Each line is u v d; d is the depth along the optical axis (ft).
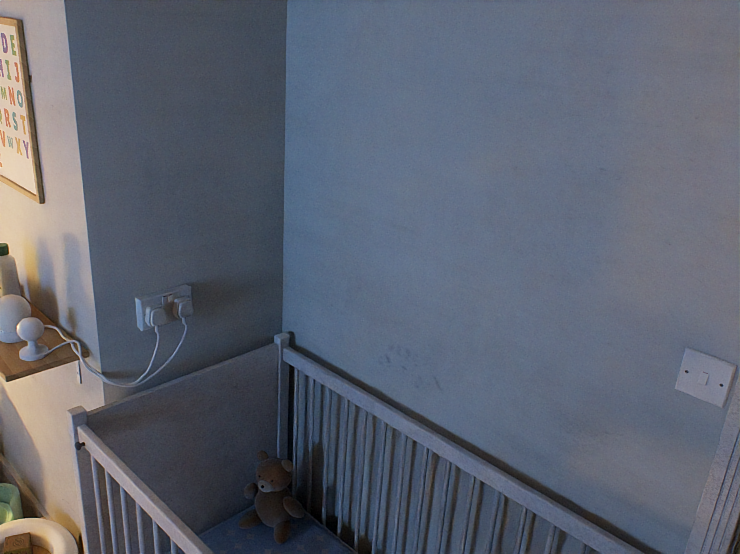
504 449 5.149
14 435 7.972
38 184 5.469
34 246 5.977
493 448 5.226
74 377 6.023
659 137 3.810
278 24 5.727
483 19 4.429
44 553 6.779
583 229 4.269
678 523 4.270
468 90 4.637
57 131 5.041
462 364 5.253
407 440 5.912
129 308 5.540
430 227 5.163
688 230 3.815
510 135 4.486
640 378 4.227
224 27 5.374
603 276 4.246
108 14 4.705
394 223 5.422
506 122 4.484
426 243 5.229
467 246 4.953
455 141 4.813
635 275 4.096
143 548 4.915
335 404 6.533
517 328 4.805
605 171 4.079
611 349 4.322
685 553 4.215
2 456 8.570
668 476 4.245
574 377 4.565
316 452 6.951
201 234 5.822
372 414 5.892
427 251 5.241
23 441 7.748
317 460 6.972
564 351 4.573
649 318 4.096
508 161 4.542
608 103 3.971
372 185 5.499
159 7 4.948
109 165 5.045
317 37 5.556
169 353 5.967
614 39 3.862
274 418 6.903
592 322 4.374
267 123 5.961
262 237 6.321
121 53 4.853
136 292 5.541
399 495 5.911
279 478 6.331
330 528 7.091
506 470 5.183
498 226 4.720
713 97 3.568
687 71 3.628
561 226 4.373
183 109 5.338
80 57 4.659
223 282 6.155
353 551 6.432
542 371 4.738
